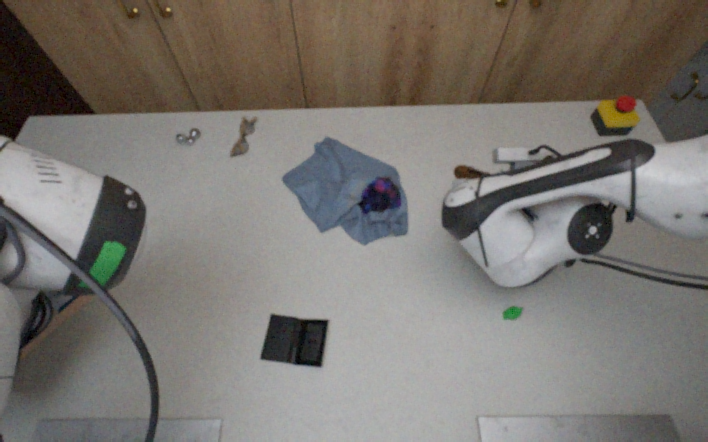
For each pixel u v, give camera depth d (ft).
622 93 3.737
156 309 2.358
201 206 2.740
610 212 1.588
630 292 2.319
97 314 2.353
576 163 1.424
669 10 3.001
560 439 1.915
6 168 0.822
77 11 3.013
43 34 3.188
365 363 2.157
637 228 2.540
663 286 2.332
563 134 2.981
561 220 1.574
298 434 1.988
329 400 2.066
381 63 3.435
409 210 2.668
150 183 2.861
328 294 2.373
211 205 2.742
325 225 2.564
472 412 2.015
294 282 2.421
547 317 2.258
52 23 3.102
